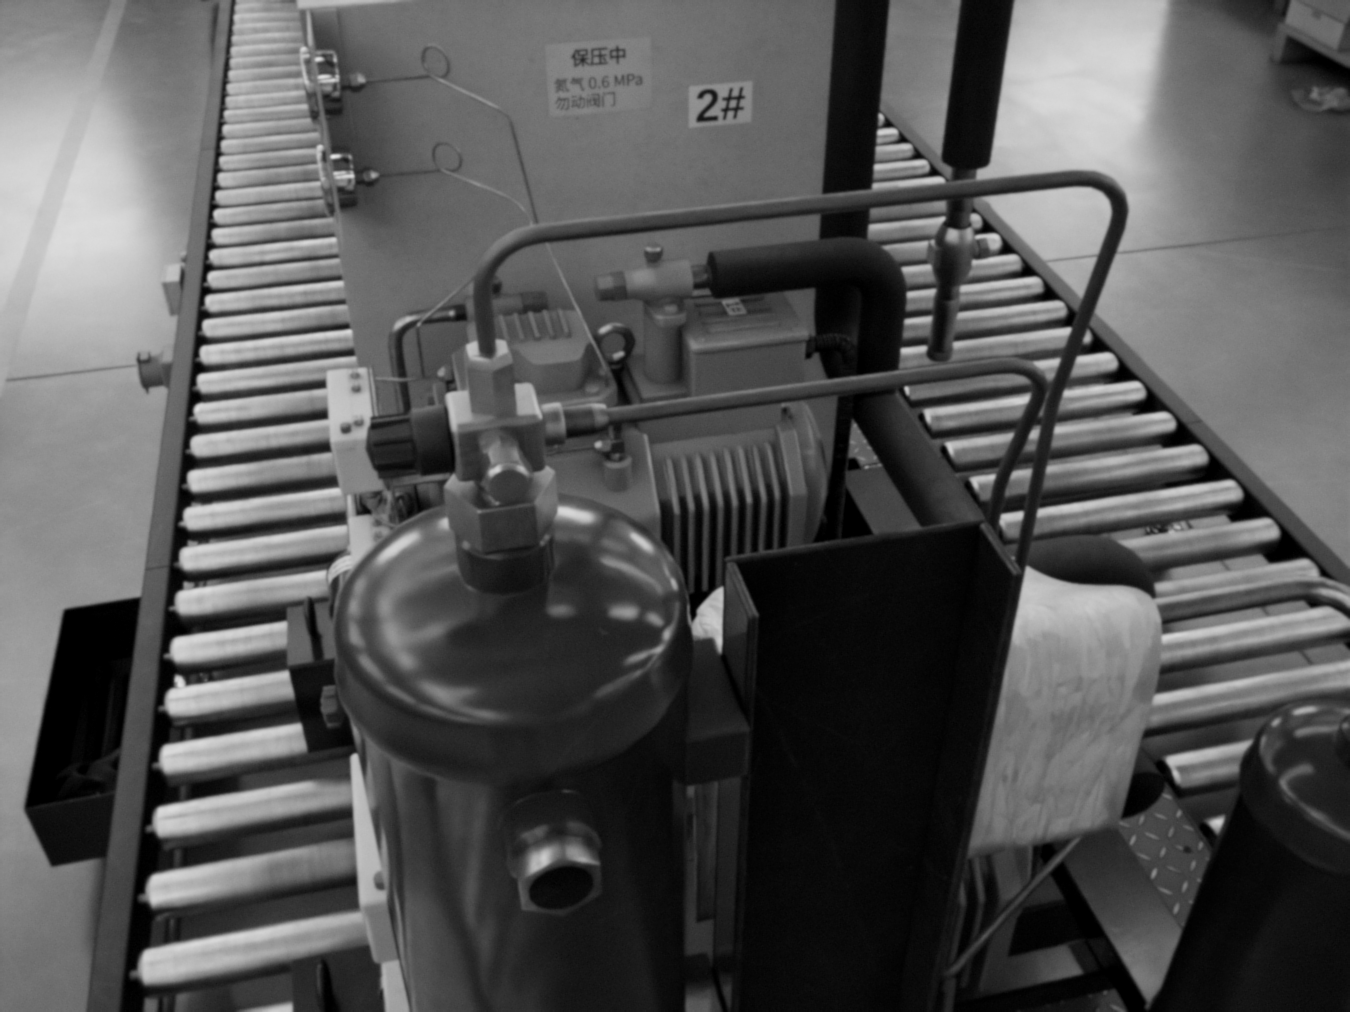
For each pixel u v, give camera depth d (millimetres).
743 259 1309
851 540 577
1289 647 2050
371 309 1479
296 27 4408
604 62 1377
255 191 3343
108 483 2810
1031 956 1229
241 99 3858
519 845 486
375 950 817
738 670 570
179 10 5402
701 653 599
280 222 3270
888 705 645
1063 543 948
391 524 1253
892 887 735
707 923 928
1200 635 2028
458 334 1522
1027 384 2647
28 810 1844
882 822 698
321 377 2666
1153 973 1169
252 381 2641
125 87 4698
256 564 2210
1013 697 762
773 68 1424
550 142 1414
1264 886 817
